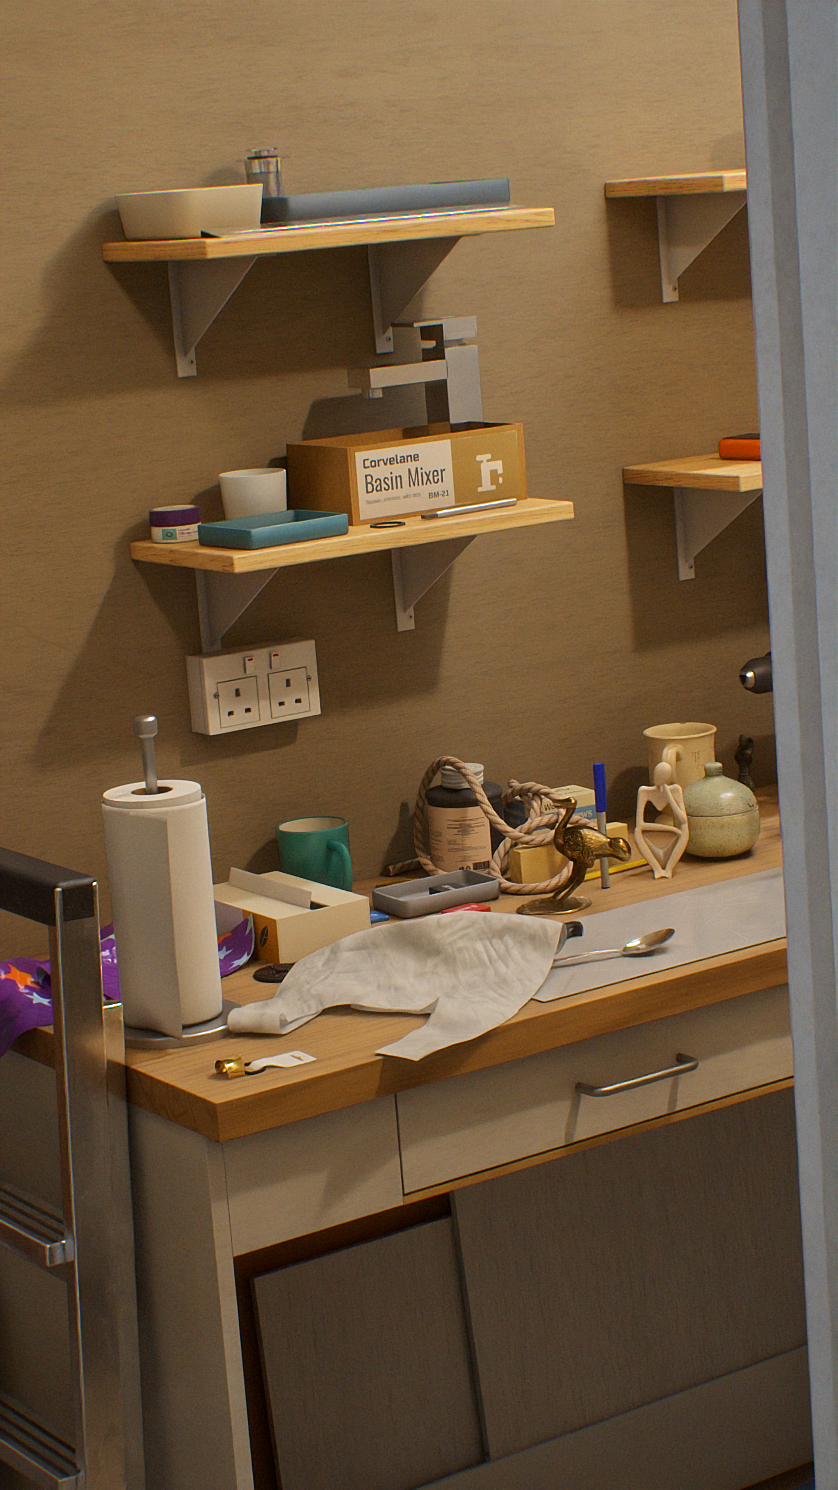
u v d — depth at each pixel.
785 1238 3.813
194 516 3.211
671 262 3.614
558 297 3.536
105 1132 2.780
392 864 3.498
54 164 3.147
